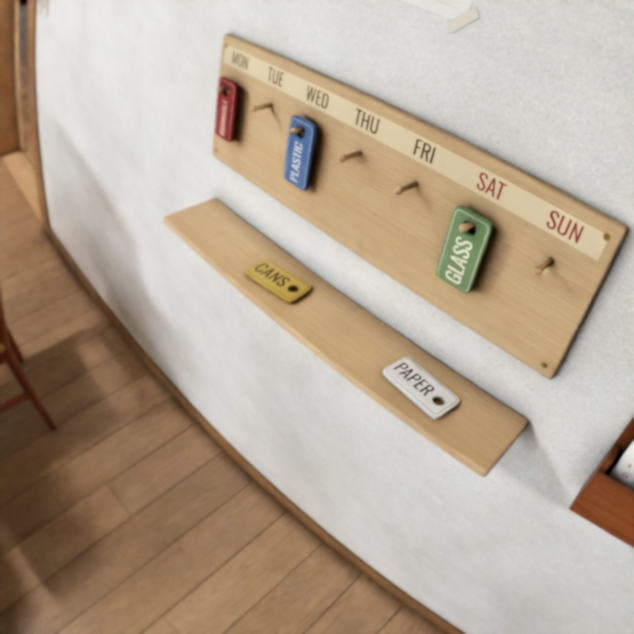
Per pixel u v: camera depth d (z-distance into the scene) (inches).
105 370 64.37
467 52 26.37
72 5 47.41
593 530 35.22
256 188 38.89
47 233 79.27
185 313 53.91
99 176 55.84
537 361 30.94
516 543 39.97
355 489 48.84
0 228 75.25
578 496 31.41
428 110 28.85
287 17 31.17
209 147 40.37
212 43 35.76
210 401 59.50
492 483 38.24
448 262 30.06
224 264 36.09
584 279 27.47
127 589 43.16
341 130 31.57
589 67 23.75
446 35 26.52
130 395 63.22
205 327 52.28
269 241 39.89
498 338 31.69
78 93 52.70
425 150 29.14
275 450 54.72
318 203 34.95
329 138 32.30
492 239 29.26
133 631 39.76
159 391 65.87
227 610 46.66
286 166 33.80
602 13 22.39
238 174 39.49
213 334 51.81
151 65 41.26
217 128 36.32
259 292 35.11
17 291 66.96
